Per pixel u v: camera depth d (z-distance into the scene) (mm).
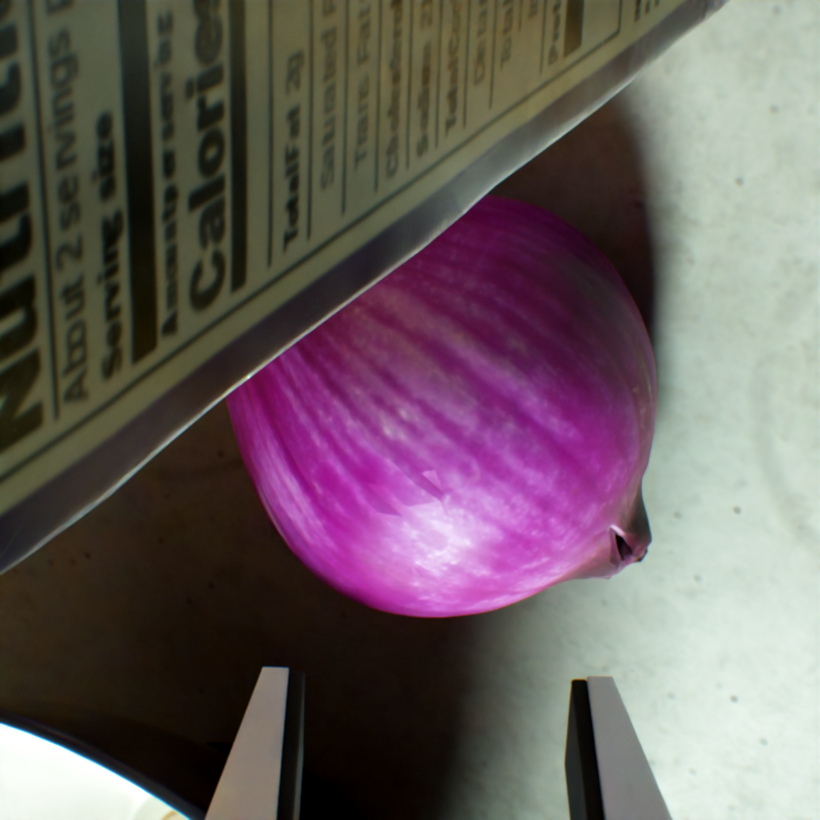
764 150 340
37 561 444
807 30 329
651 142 348
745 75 336
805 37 330
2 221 108
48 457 117
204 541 423
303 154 137
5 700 358
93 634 446
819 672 375
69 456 119
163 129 121
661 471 372
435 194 158
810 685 376
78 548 438
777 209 343
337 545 334
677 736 393
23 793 433
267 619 424
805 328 349
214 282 130
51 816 443
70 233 114
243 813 247
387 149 149
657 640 386
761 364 355
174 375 128
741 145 341
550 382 324
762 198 344
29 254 111
